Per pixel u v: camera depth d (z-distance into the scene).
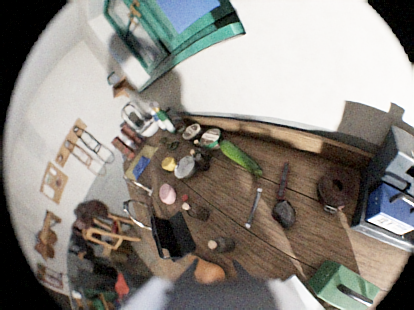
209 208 0.375
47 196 0.584
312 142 0.281
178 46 0.423
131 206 1.714
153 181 0.597
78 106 0.826
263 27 0.151
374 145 0.148
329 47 0.105
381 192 0.095
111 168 1.374
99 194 1.285
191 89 0.483
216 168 0.458
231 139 0.512
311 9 0.066
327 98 0.189
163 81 0.544
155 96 0.765
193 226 0.360
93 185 1.201
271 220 0.276
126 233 1.656
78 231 0.719
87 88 0.838
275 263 0.209
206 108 0.545
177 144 0.670
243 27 0.173
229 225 0.317
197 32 0.322
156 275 1.026
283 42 0.158
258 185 0.348
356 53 0.071
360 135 0.173
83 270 0.763
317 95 0.202
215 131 0.520
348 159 0.218
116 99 1.180
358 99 0.129
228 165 0.441
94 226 1.176
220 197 0.382
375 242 0.088
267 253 0.232
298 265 0.181
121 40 0.501
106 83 1.004
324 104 0.205
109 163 1.287
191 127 0.601
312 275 0.148
